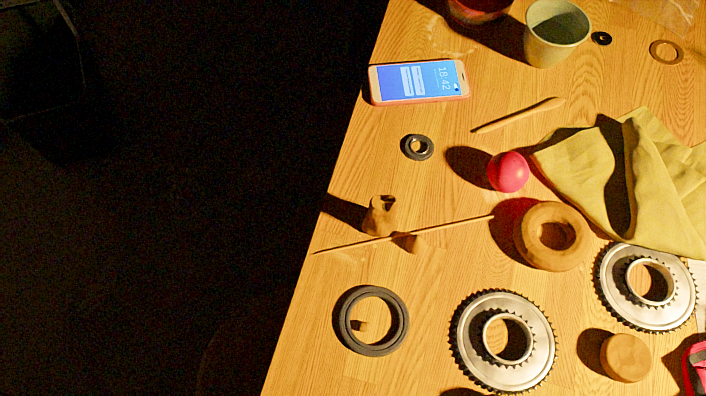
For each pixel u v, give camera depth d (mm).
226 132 1767
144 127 1770
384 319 712
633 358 676
